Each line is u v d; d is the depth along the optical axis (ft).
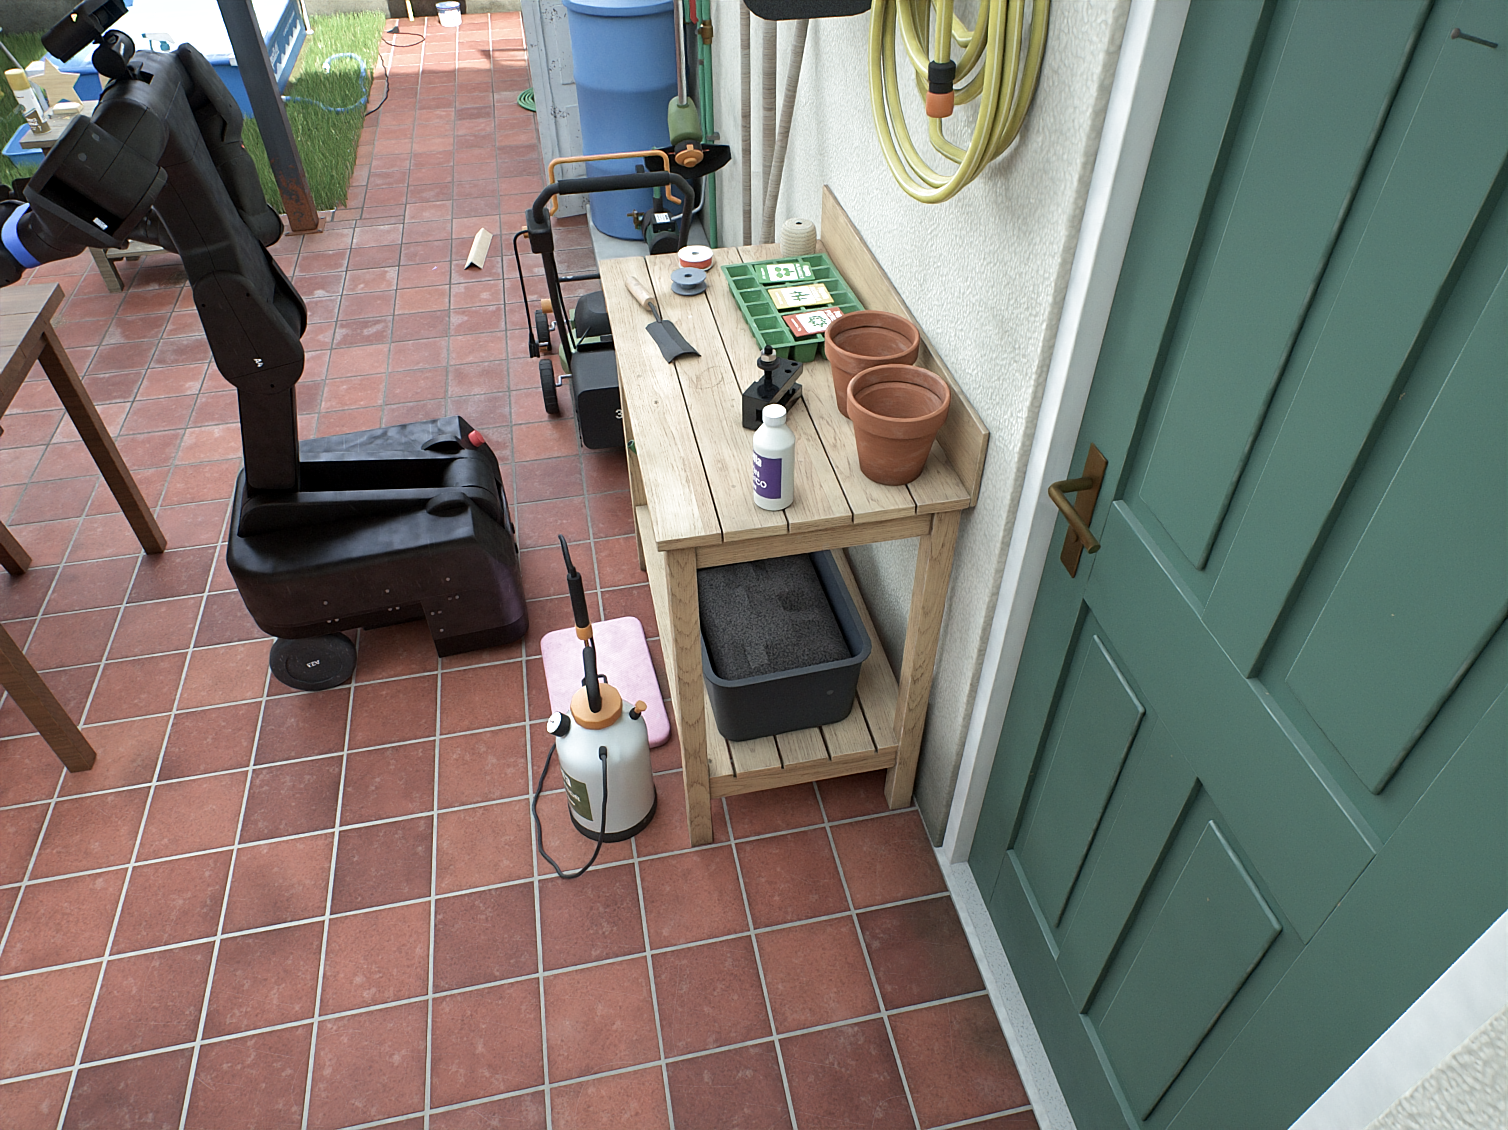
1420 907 2.771
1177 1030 4.235
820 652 6.342
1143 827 4.242
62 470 9.864
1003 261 4.407
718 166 10.374
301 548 7.133
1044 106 3.857
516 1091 5.636
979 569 5.211
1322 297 2.868
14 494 9.591
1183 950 4.093
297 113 16.939
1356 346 2.715
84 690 7.798
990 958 6.148
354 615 7.312
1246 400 3.219
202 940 6.300
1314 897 3.210
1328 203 2.761
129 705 7.686
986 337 4.704
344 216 14.152
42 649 8.117
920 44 4.392
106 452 8.208
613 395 9.115
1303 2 2.747
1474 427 2.410
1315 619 3.087
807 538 5.133
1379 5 2.505
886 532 5.219
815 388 5.802
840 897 6.485
